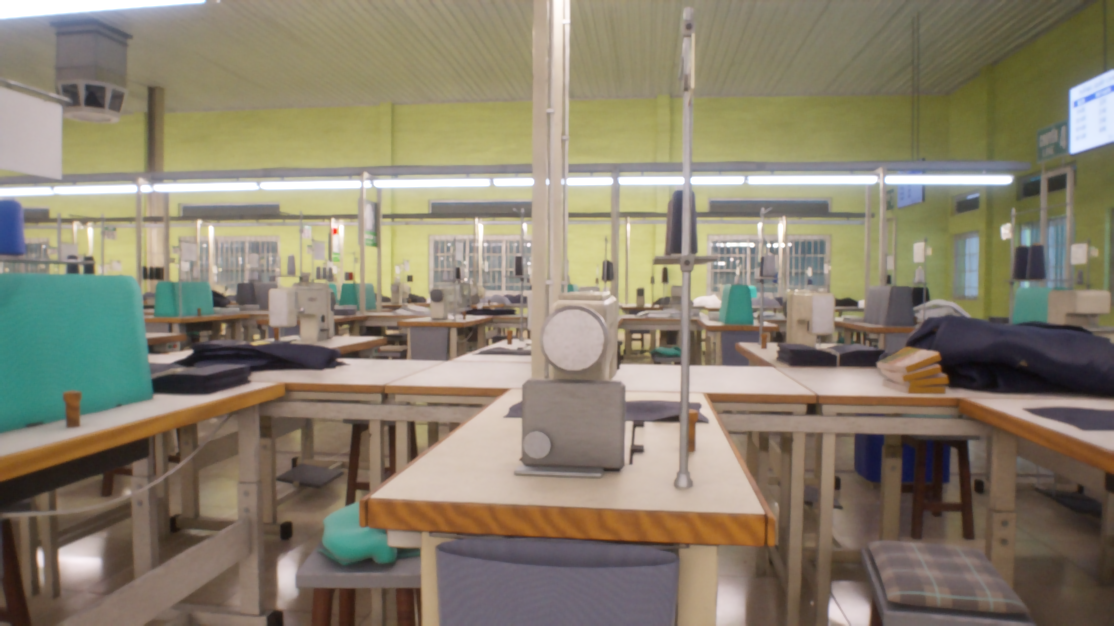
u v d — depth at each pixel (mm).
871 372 2553
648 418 1630
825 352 2734
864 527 3210
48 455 1297
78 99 10993
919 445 3075
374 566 1554
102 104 11176
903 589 1366
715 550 977
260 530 2173
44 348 1517
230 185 7639
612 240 6971
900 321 5669
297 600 2428
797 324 3482
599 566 967
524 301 12043
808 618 2318
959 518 3322
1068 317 3241
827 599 2067
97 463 1664
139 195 7552
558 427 1177
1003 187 11869
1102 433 1464
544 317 2186
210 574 1950
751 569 2734
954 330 2175
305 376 2343
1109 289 9112
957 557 1509
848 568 2737
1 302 1422
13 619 1936
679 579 984
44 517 2363
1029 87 10997
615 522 962
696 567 981
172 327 6277
